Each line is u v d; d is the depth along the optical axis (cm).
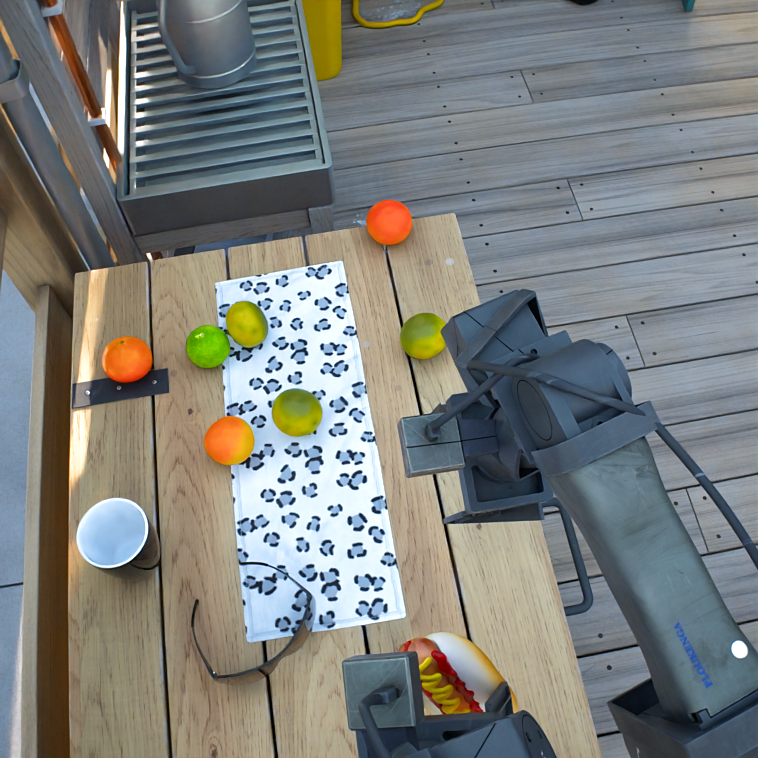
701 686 45.4
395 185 206.8
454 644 59.8
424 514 100.5
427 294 116.7
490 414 62.4
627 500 48.4
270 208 147.0
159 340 114.9
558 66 226.8
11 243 118.7
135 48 163.0
